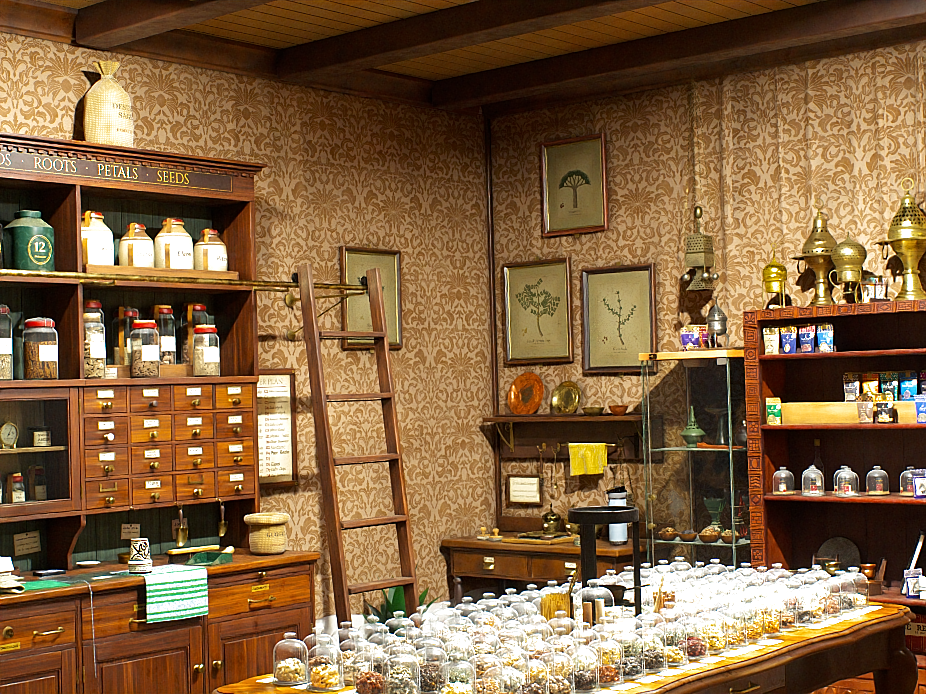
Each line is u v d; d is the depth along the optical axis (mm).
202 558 5495
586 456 6929
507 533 7242
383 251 6815
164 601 5129
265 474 6257
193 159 5687
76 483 5274
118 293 5707
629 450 6863
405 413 6929
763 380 6214
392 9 5699
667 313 6767
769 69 6436
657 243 6803
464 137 7327
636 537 4324
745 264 6511
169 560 5574
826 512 6236
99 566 5441
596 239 7019
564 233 7105
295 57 6244
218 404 5775
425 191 7096
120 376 5559
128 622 5057
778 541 6255
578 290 7092
